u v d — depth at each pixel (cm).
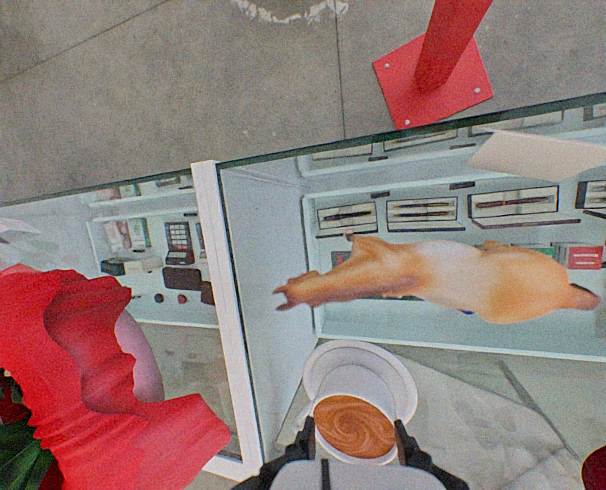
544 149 18.2
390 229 58.0
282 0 106.2
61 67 162.9
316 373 32.0
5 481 25.5
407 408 27.9
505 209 56.9
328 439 26.0
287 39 114.9
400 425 19.1
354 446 25.1
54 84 167.9
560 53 86.9
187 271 89.4
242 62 123.7
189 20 128.4
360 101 110.0
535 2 86.5
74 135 171.1
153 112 146.5
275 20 114.9
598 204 50.4
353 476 13.2
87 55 154.1
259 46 119.5
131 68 145.5
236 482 186.3
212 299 85.7
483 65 93.3
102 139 163.5
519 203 55.0
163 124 145.8
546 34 87.1
